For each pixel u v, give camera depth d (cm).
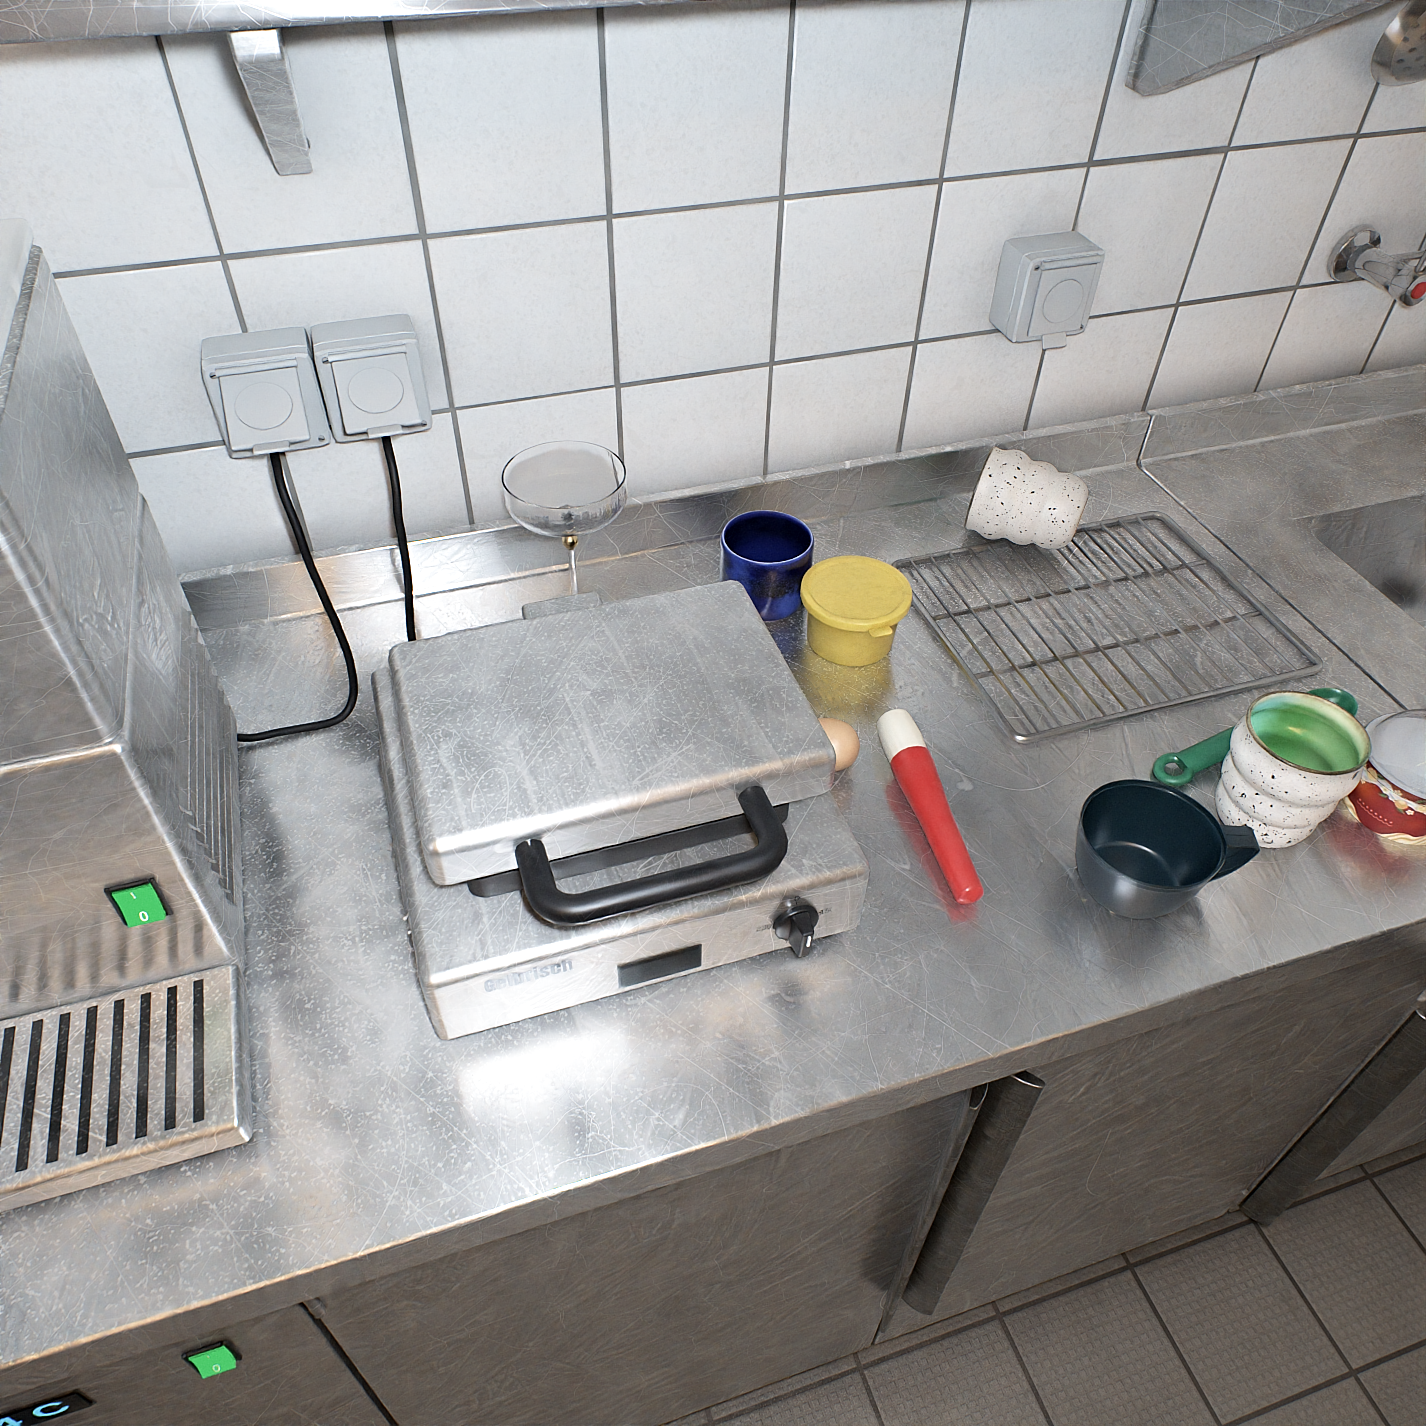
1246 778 81.6
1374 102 106.8
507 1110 70.0
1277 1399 138.6
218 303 86.4
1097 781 90.7
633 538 110.1
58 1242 64.0
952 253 103.6
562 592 107.2
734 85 87.3
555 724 69.9
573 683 72.6
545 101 83.8
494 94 82.4
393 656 74.4
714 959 74.7
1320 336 125.6
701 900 71.0
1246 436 127.8
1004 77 93.7
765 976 77.2
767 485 110.9
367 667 99.1
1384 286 114.2
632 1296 90.5
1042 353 115.1
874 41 88.4
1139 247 109.6
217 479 96.1
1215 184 107.6
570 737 69.1
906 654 101.5
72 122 75.5
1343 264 117.8
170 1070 67.2
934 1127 85.8
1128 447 123.1
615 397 102.9
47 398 57.9
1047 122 97.7
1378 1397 139.0
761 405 108.5
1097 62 95.3
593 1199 68.6
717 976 77.2
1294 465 125.5
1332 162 110.0
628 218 91.9
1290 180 109.9
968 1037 74.1
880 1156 86.4
